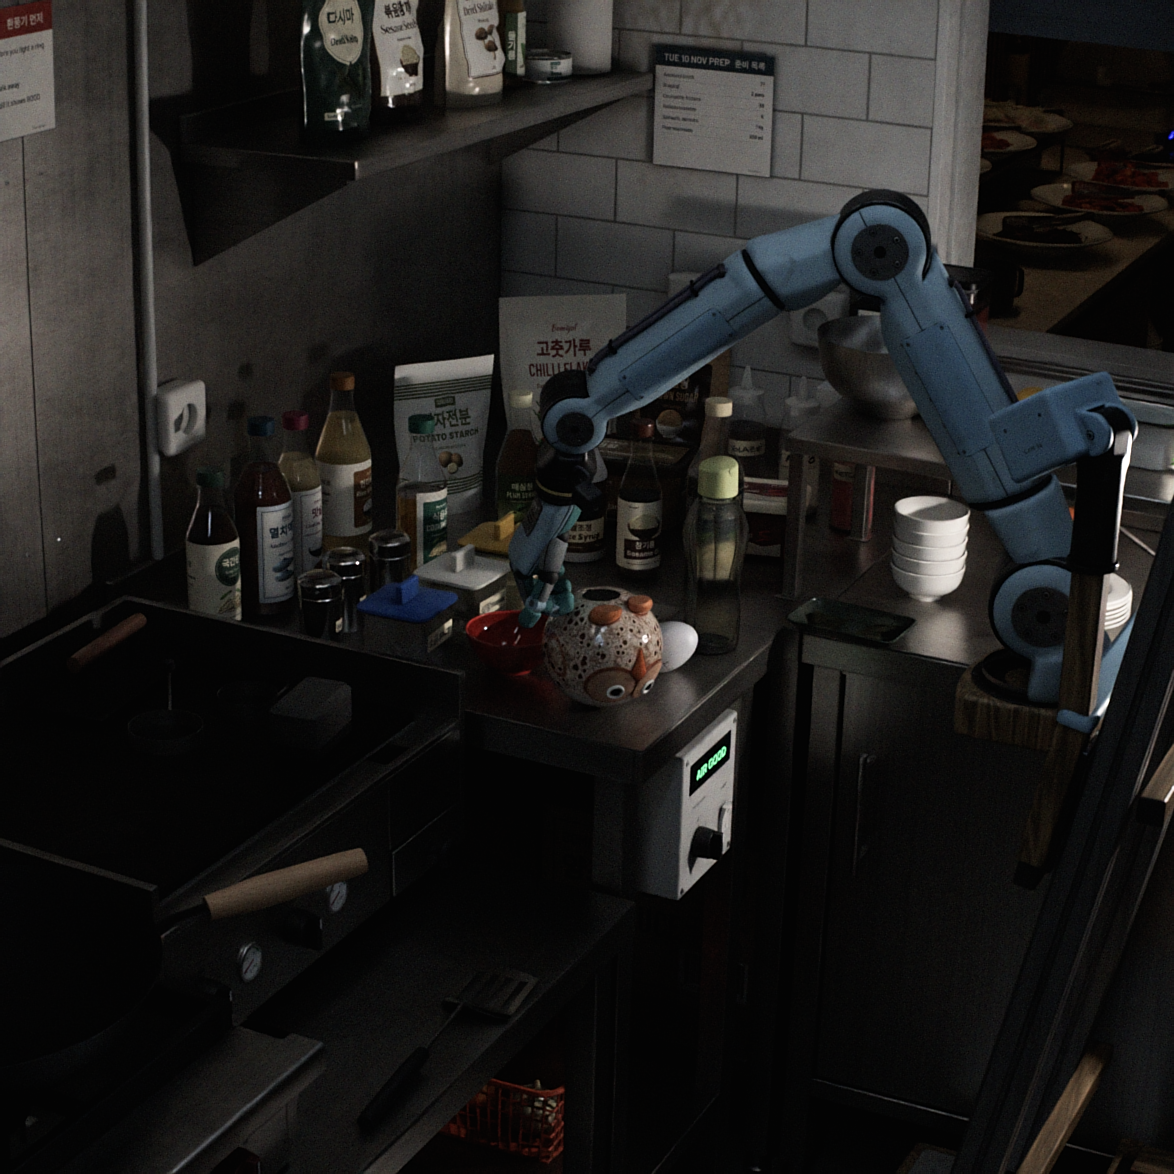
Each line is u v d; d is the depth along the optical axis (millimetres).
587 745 2632
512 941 2577
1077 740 2228
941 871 2999
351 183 3235
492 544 2952
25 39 2543
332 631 2819
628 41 3458
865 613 2959
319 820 2415
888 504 3400
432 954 2546
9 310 2620
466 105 3116
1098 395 2155
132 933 2036
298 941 2379
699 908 3296
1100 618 2189
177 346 2935
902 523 2998
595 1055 2711
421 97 3032
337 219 3220
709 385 3449
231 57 2915
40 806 2435
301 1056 2056
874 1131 3398
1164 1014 2917
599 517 3130
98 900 2076
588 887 3368
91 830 2387
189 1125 1948
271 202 2851
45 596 2783
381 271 3355
